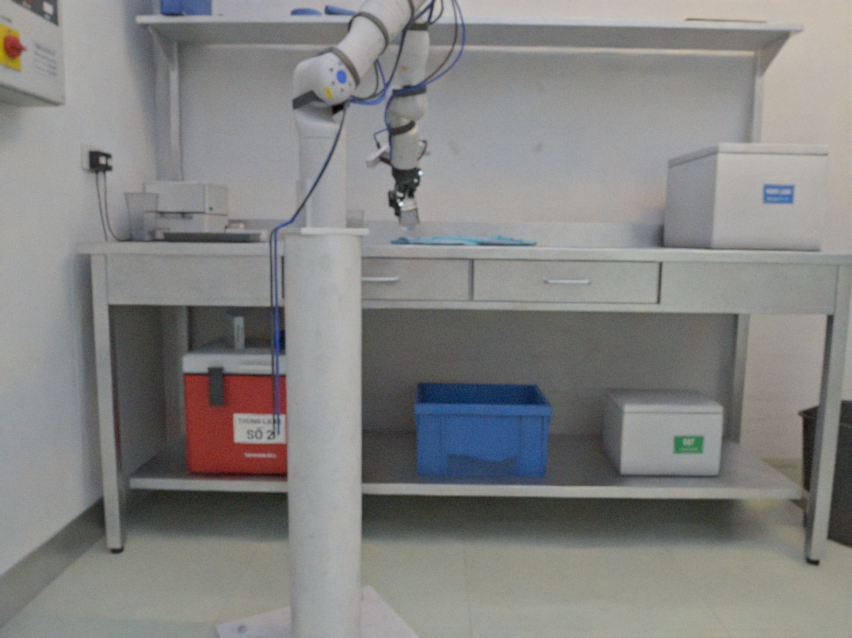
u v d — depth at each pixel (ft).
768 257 5.652
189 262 5.815
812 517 6.075
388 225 7.729
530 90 7.648
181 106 7.716
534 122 7.694
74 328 6.010
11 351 5.095
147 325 7.564
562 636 4.998
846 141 7.675
